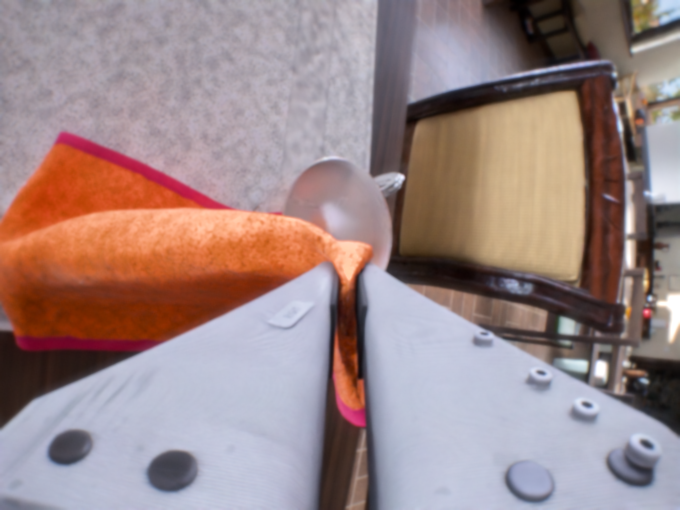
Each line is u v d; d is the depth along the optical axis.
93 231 0.116
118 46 0.167
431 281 0.573
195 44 0.198
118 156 0.171
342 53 0.281
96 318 0.162
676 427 5.791
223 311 0.201
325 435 0.279
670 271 4.386
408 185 0.651
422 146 0.646
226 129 0.216
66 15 0.147
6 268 0.120
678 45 2.684
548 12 2.791
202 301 0.181
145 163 0.184
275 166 0.241
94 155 0.161
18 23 0.133
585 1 2.543
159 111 0.187
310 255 0.102
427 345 0.051
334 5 0.274
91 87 0.160
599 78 0.482
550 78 0.521
